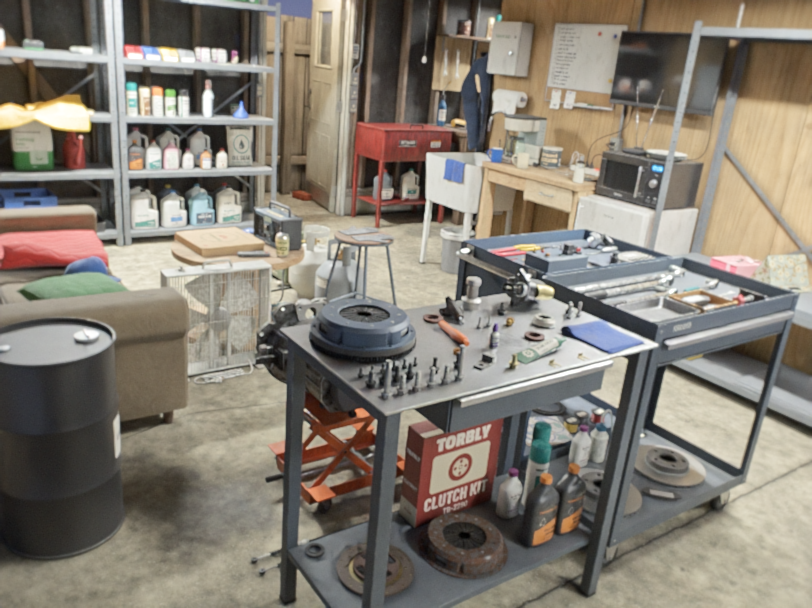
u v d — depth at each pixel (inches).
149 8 214.54
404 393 60.19
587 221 166.42
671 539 99.88
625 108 178.48
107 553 87.48
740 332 89.75
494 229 224.18
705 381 153.35
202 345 133.26
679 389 148.24
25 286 114.29
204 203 222.98
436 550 78.92
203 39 226.37
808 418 131.45
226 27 229.26
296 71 293.41
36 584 81.67
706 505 108.63
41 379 77.78
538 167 190.06
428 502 84.69
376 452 60.07
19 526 84.23
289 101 290.47
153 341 108.92
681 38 158.47
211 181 243.03
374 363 65.82
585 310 86.64
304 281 175.71
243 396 128.86
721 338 87.47
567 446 107.73
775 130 148.71
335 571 76.63
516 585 88.38
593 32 183.13
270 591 83.81
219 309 133.41
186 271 128.34
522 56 201.24
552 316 79.63
